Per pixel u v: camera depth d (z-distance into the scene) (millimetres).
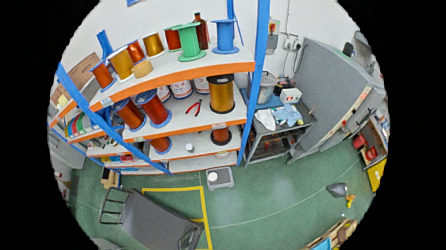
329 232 634
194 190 1390
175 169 1459
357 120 520
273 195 1256
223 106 699
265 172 1460
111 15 315
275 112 907
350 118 571
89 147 856
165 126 720
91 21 245
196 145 1104
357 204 703
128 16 391
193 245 756
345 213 736
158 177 1503
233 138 1121
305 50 730
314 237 725
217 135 1005
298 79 971
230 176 1277
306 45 679
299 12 485
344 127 620
